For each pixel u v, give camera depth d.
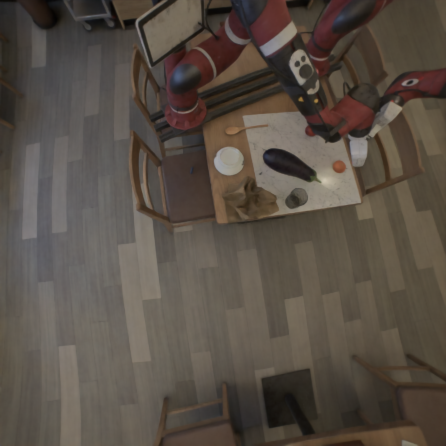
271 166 0.988
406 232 1.748
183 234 1.742
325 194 1.054
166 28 0.600
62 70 2.040
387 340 1.594
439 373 1.329
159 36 0.604
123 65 2.042
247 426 1.486
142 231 1.745
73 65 2.050
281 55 0.452
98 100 1.967
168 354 1.582
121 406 1.506
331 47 0.983
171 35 0.632
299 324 1.623
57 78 2.022
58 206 1.780
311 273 1.691
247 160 1.083
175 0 0.554
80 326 1.609
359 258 1.710
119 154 1.862
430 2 2.196
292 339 1.603
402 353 1.576
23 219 1.759
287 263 1.705
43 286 1.660
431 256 1.712
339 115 0.562
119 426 1.481
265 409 1.508
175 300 1.655
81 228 1.747
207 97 1.144
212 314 1.638
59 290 1.657
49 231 1.742
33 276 1.674
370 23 2.158
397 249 1.722
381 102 0.777
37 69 2.043
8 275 1.673
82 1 1.999
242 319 1.631
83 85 2.002
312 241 1.735
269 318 1.632
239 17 0.429
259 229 1.751
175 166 1.370
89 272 1.685
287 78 0.447
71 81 2.013
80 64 2.051
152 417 1.494
